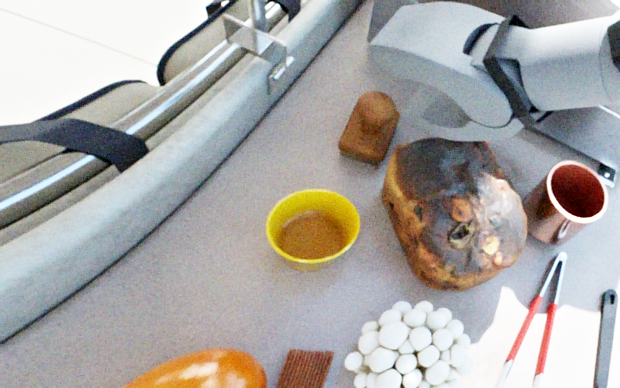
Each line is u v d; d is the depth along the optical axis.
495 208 0.493
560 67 0.343
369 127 0.523
